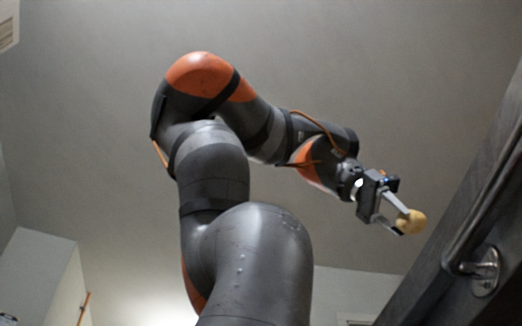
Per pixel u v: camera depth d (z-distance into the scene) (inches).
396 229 35.45
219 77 32.64
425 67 77.14
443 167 90.82
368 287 106.28
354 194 37.72
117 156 89.54
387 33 73.48
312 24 72.91
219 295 19.33
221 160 27.74
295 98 81.59
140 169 91.54
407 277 13.83
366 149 88.24
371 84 79.60
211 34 74.04
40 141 87.14
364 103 82.01
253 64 77.54
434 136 86.15
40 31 72.06
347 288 104.65
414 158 89.47
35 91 79.77
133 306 122.10
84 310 113.46
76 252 106.05
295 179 92.84
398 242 104.45
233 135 30.07
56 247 101.93
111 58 76.27
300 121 38.48
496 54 74.64
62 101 81.40
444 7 69.88
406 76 78.40
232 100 33.72
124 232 103.05
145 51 75.68
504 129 9.82
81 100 81.40
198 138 28.58
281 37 74.43
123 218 100.23
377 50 75.51
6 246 96.44
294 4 70.78
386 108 82.56
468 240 9.64
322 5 70.79
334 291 102.98
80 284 112.53
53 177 93.13
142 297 119.01
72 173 92.36
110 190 95.13
